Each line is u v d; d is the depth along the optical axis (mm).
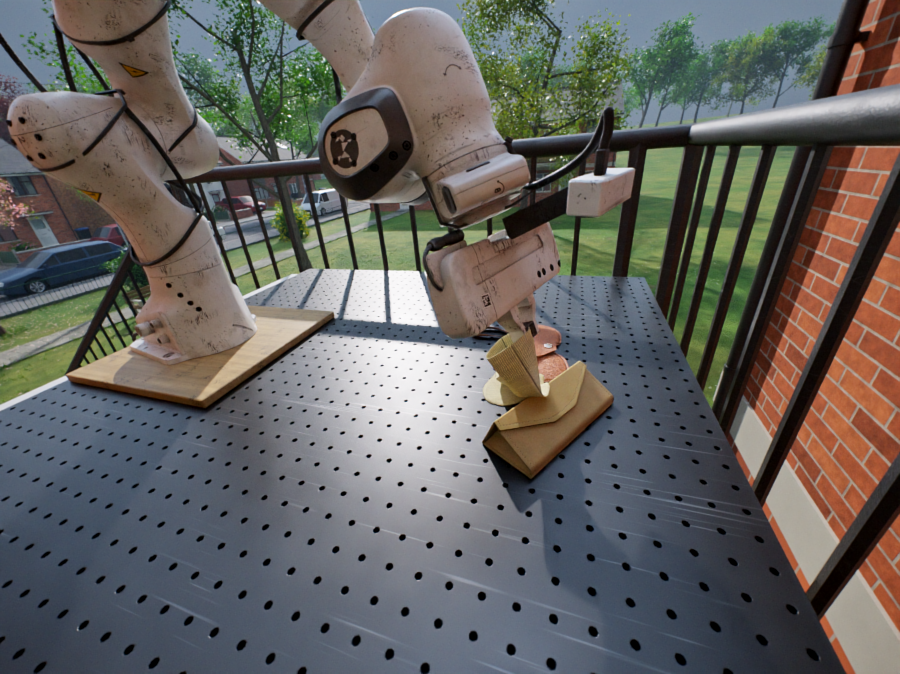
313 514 330
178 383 531
